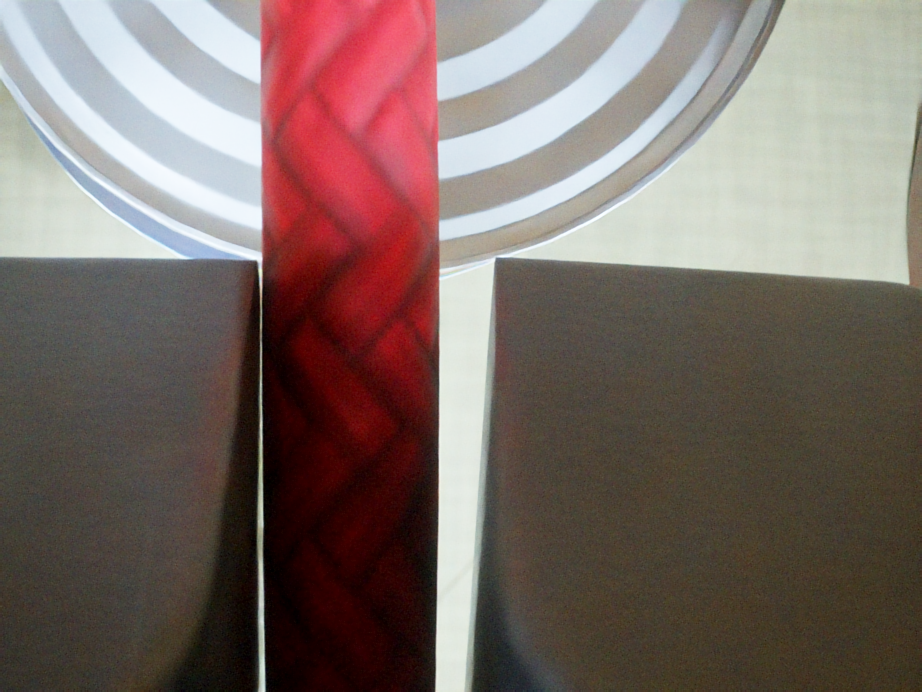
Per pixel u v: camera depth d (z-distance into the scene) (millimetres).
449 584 210
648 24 175
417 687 63
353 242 59
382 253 60
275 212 61
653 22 175
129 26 167
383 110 60
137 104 168
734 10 176
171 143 168
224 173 169
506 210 172
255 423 60
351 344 60
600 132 174
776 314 55
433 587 63
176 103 168
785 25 216
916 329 55
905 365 52
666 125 175
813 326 54
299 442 60
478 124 172
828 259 217
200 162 169
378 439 60
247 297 55
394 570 61
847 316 56
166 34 168
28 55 166
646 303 56
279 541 61
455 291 210
